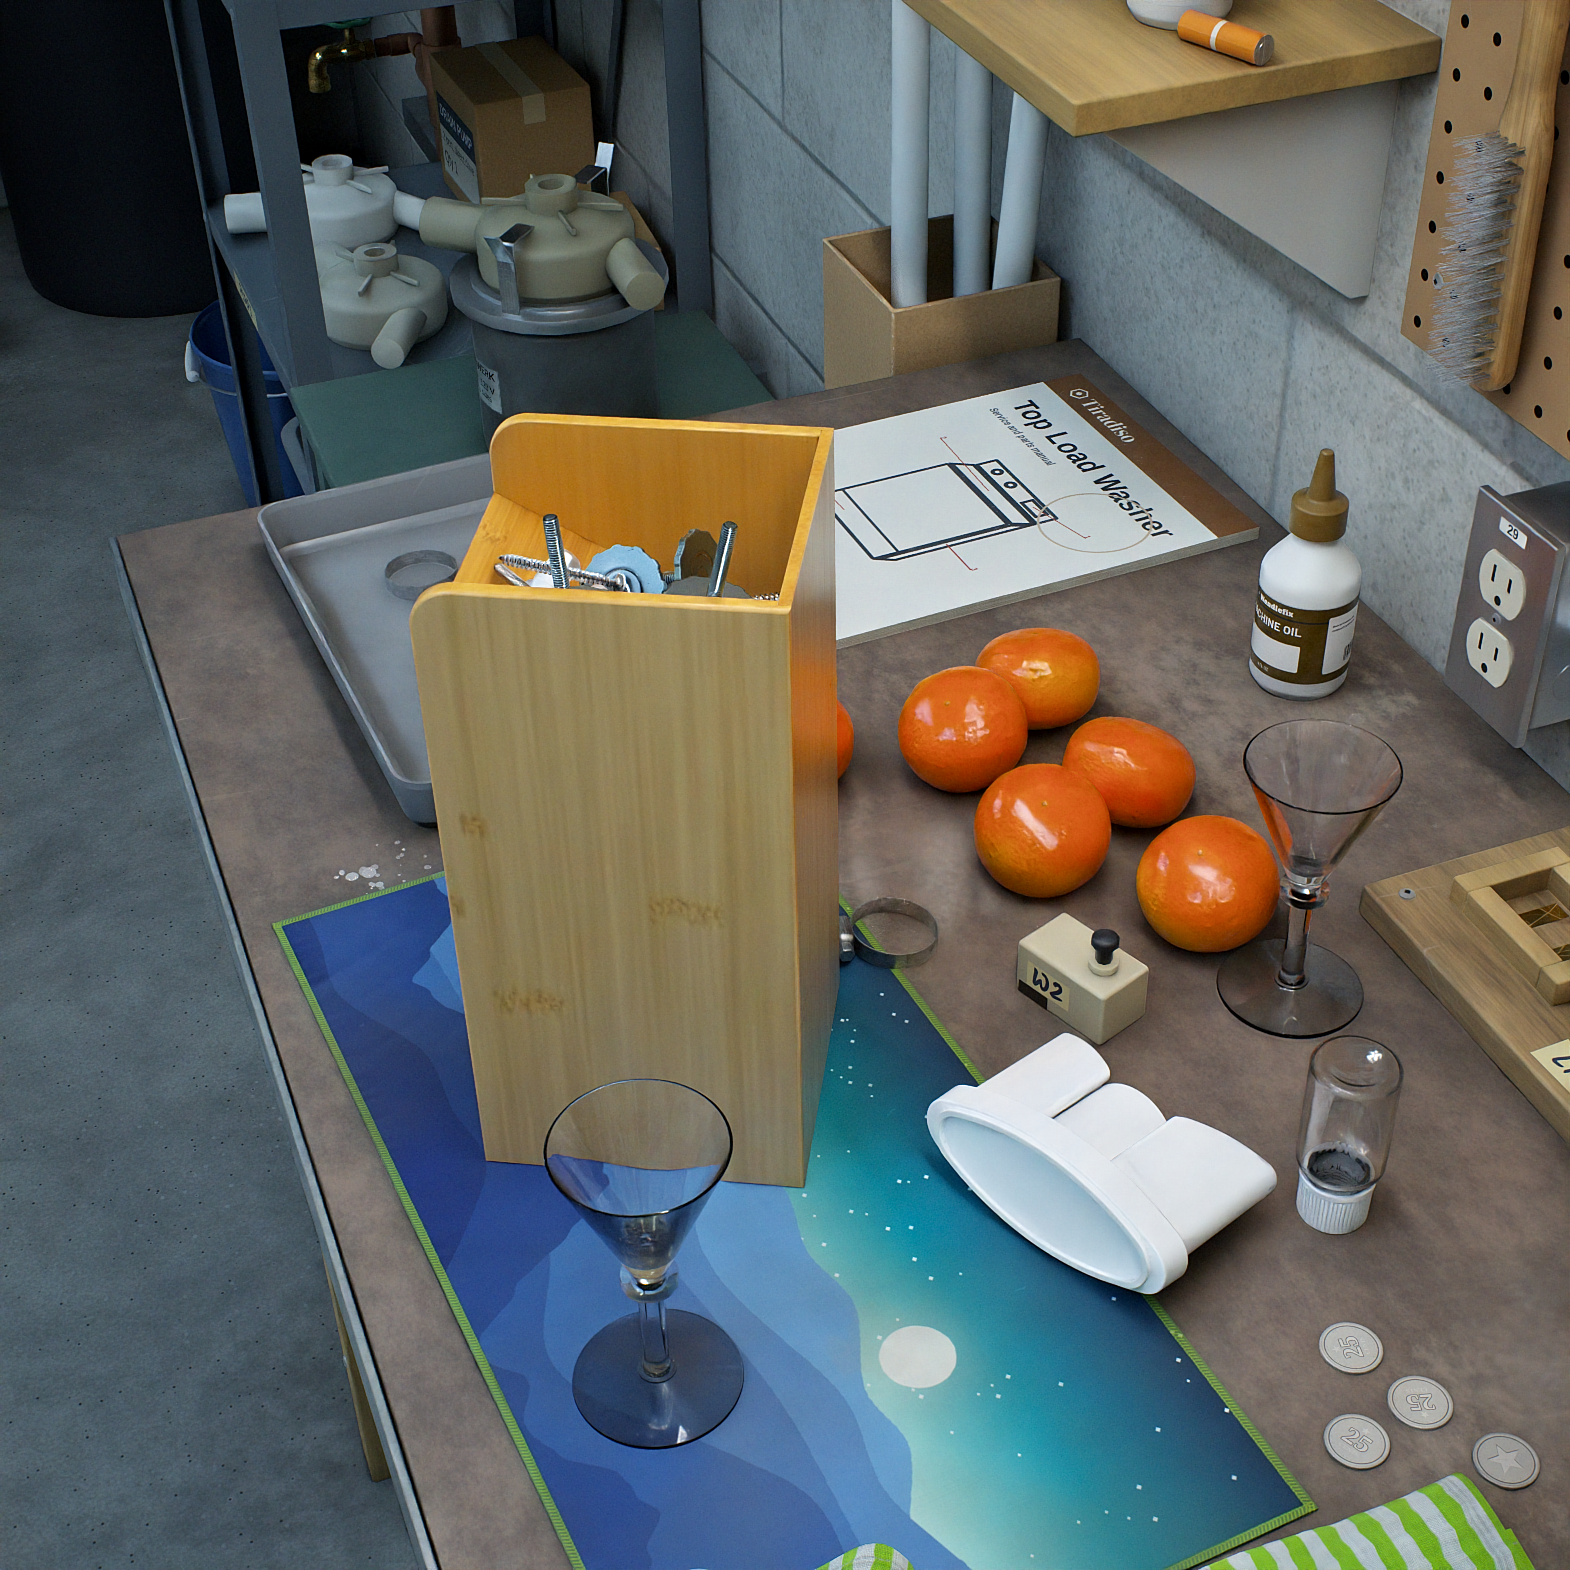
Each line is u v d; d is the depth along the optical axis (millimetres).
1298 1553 832
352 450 2096
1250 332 1388
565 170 2572
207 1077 2297
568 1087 969
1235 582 1353
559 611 822
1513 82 1036
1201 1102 1026
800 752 870
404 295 2359
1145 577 1359
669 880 892
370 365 2351
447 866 903
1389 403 1268
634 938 913
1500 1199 979
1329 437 1334
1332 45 1141
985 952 1106
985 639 1312
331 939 1119
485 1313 939
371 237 2556
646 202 2510
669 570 954
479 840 892
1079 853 1110
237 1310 2068
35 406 3380
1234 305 1398
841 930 1097
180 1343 2040
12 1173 2202
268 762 1233
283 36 3937
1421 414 1242
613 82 2486
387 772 1183
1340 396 1312
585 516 943
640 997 932
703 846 880
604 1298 944
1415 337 1192
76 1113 2262
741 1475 876
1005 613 1332
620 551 905
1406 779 1204
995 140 1655
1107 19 1175
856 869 1156
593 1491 872
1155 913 1086
